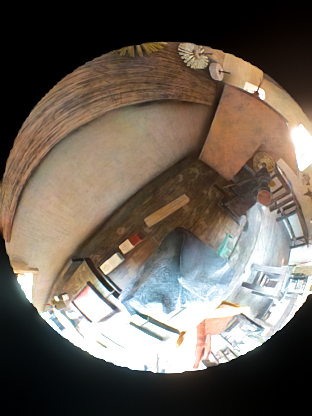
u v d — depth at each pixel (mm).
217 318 374
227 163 400
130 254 302
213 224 372
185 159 412
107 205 264
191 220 373
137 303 217
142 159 252
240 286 868
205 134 411
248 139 229
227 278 275
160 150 279
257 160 293
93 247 279
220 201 402
